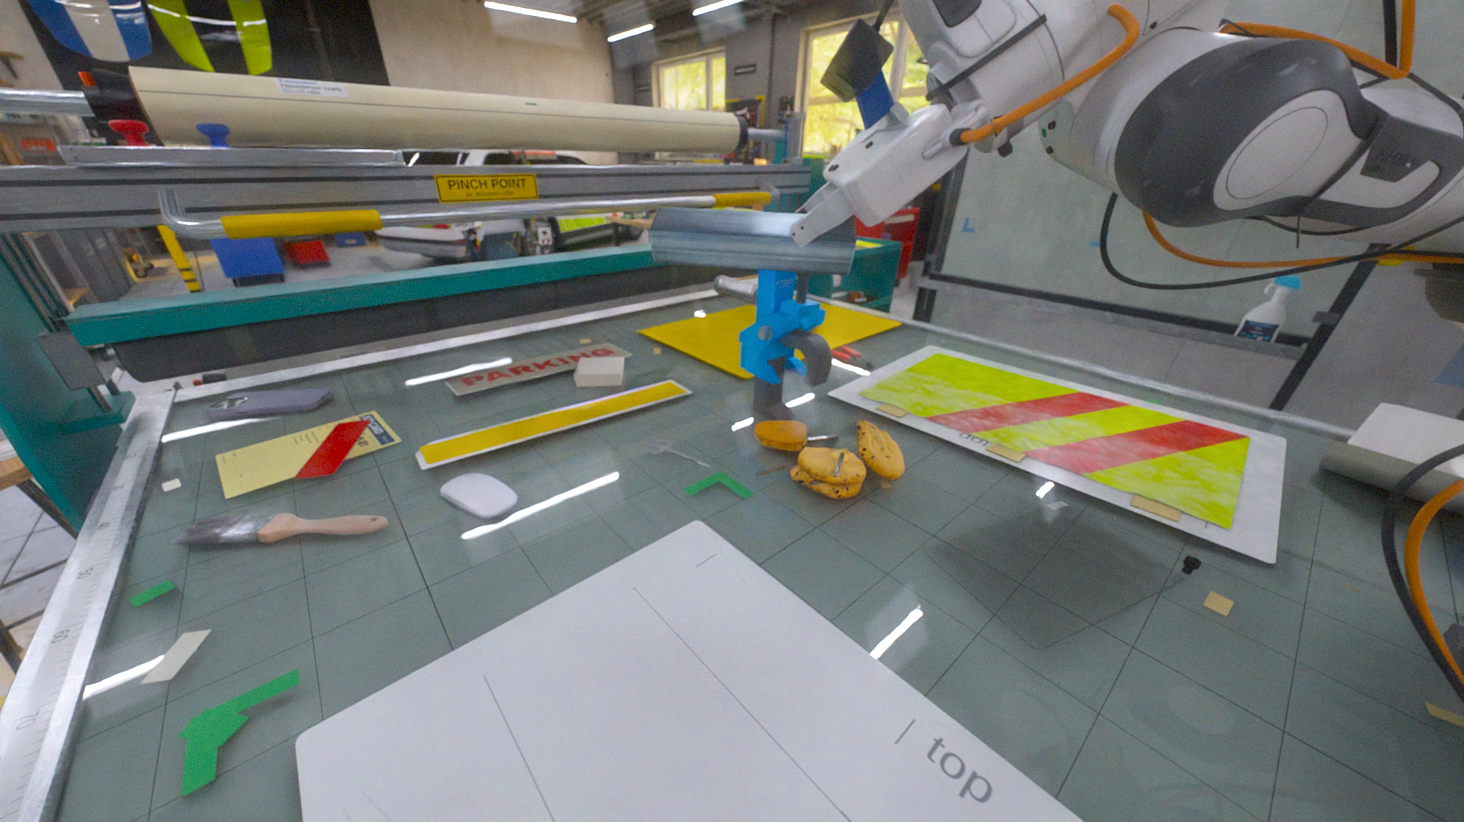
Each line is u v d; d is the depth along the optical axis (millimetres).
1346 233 410
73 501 707
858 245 3129
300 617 487
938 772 354
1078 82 248
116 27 6438
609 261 1198
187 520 615
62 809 343
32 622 1528
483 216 919
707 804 336
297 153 778
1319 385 2066
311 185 827
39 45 6197
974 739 375
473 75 9120
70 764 370
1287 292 1796
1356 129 287
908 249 5447
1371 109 285
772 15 7704
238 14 7044
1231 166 282
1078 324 2655
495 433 773
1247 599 517
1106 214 441
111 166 691
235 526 567
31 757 363
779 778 350
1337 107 270
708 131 1349
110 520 598
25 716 390
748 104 8571
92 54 6416
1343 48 356
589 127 1147
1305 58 261
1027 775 367
